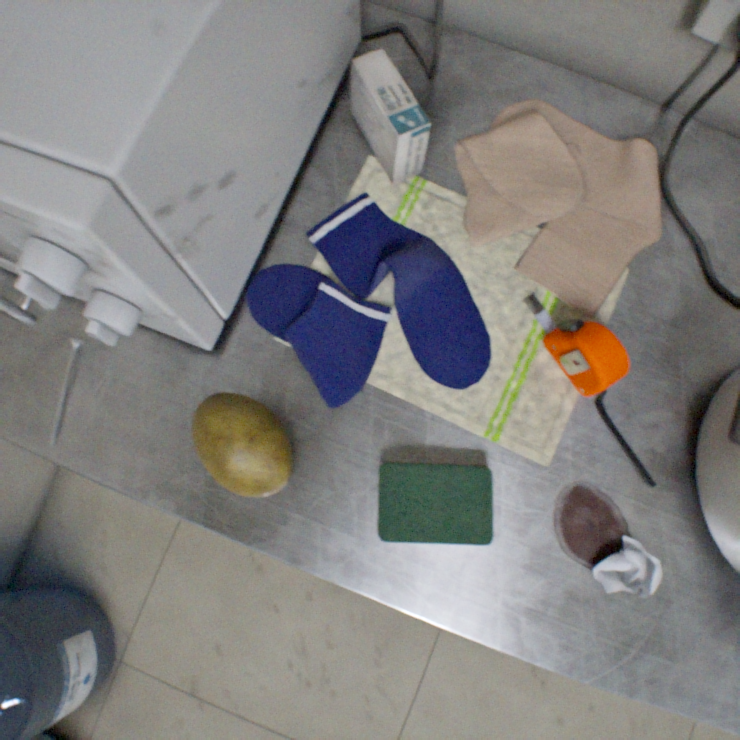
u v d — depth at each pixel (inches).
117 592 51.04
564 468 21.43
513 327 22.29
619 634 20.29
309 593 51.18
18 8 12.93
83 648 44.08
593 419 21.79
